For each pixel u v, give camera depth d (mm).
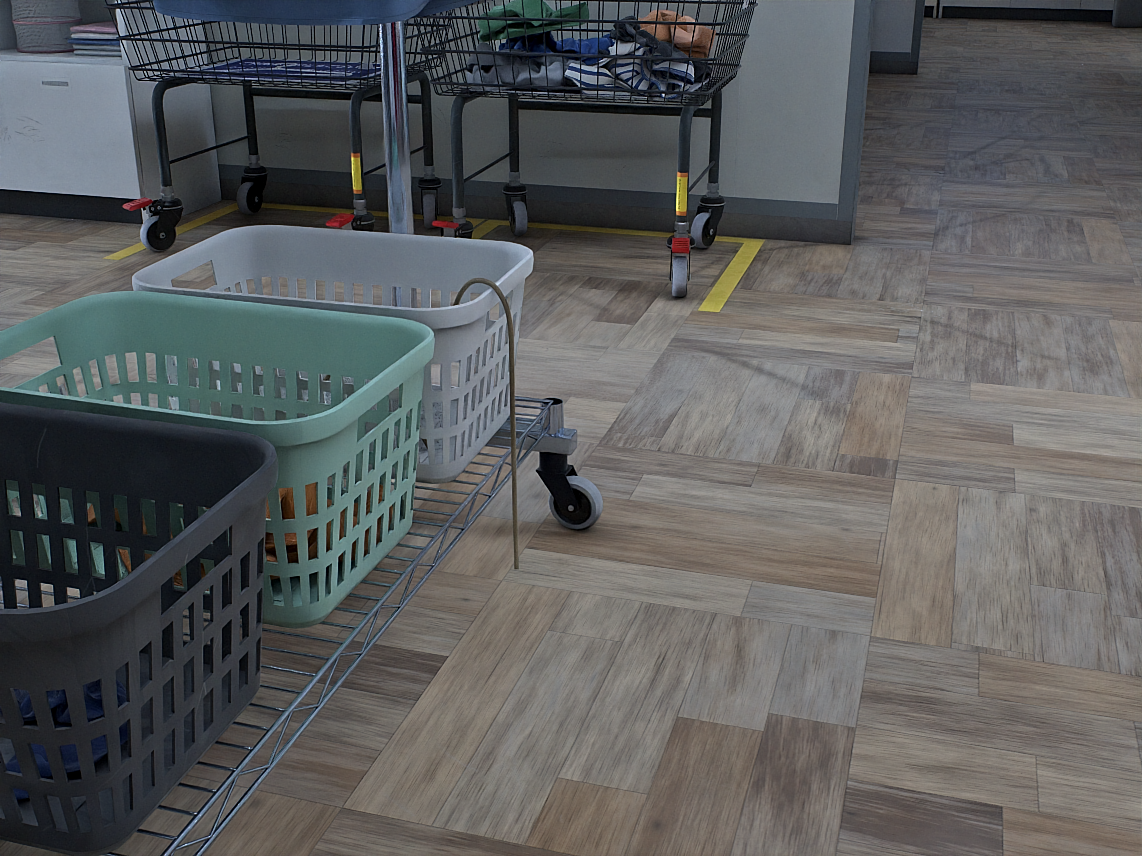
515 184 3226
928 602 1580
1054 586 1616
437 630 1519
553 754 1302
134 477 1075
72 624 794
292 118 3474
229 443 1041
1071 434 2068
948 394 2231
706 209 3147
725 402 2196
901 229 3315
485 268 1616
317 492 1115
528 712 1368
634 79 2708
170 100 3334
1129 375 2319
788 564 1669
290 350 1361
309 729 1340
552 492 1738
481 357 1453
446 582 1625
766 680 1424
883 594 1598
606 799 1237
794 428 2090
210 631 958
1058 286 2840
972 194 3697
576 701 1387
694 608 1566
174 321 1396
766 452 2001
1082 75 6072
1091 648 1484
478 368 1451
